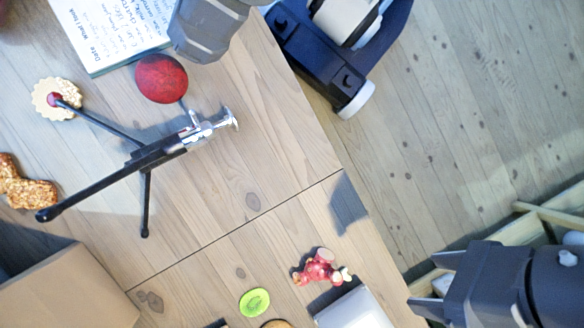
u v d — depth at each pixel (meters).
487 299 0.267
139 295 0.475
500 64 1.459
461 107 1.459
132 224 0.462
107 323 0.408
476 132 1.484
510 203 1.552
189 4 0.246
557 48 1.486
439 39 1.407
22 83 0.421
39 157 0.435
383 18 1.193
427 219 1.504
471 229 1.541
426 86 1.425
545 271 0.236
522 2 1.437
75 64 0.427
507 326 0.257
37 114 0.428
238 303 0.497
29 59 0.419
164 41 0.430
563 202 1.411
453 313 0.282
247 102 0.462
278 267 0.499
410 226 1.497
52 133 0.433
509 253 0.295
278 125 0.472
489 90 1.467
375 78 1.390
